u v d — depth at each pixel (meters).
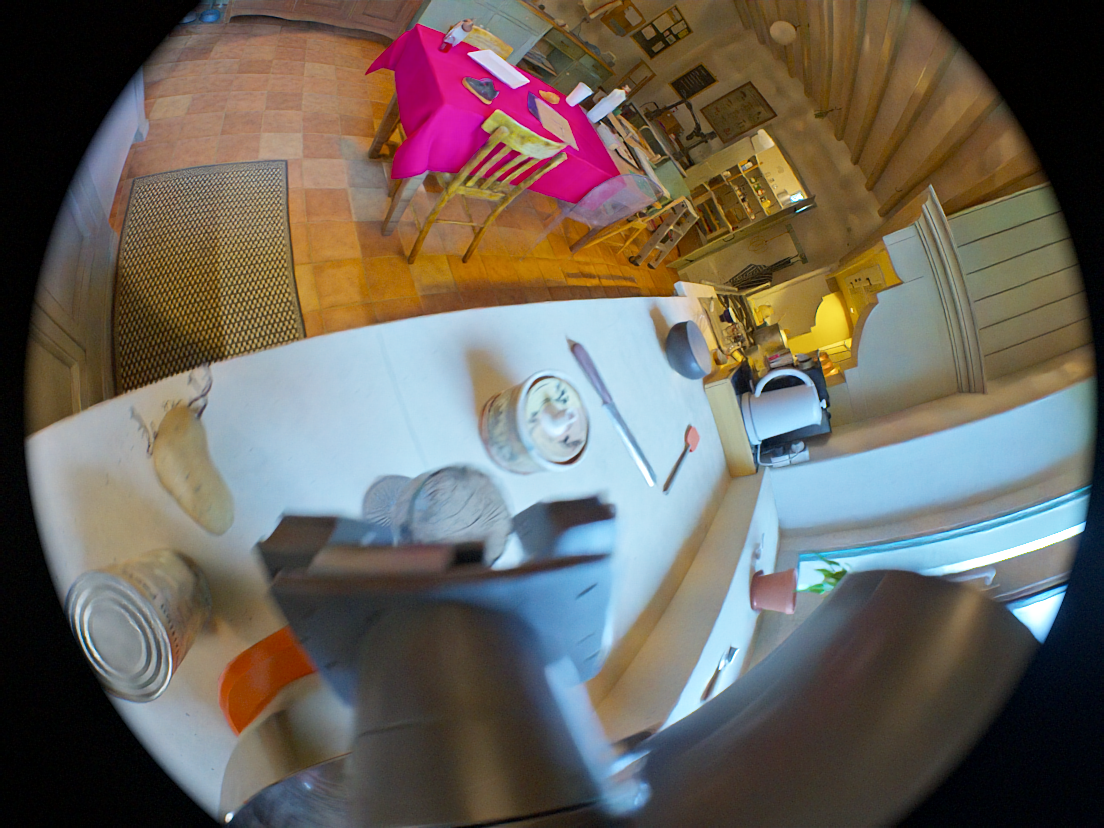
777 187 3.838
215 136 0.606
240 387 0.200
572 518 0.109
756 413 0.872
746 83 2.402
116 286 0.370
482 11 1.373
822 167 2.351
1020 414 0.305
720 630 0.458
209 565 0.144
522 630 0.071
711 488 0.823
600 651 0.097
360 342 0.295
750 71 2.296
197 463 0.133
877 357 0.777
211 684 0.102
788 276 3.118
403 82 0.777
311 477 0.233
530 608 0.079
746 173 4.067
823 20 0.775
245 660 0.123
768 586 0.578
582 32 2.167
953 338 0.551
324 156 1.039
